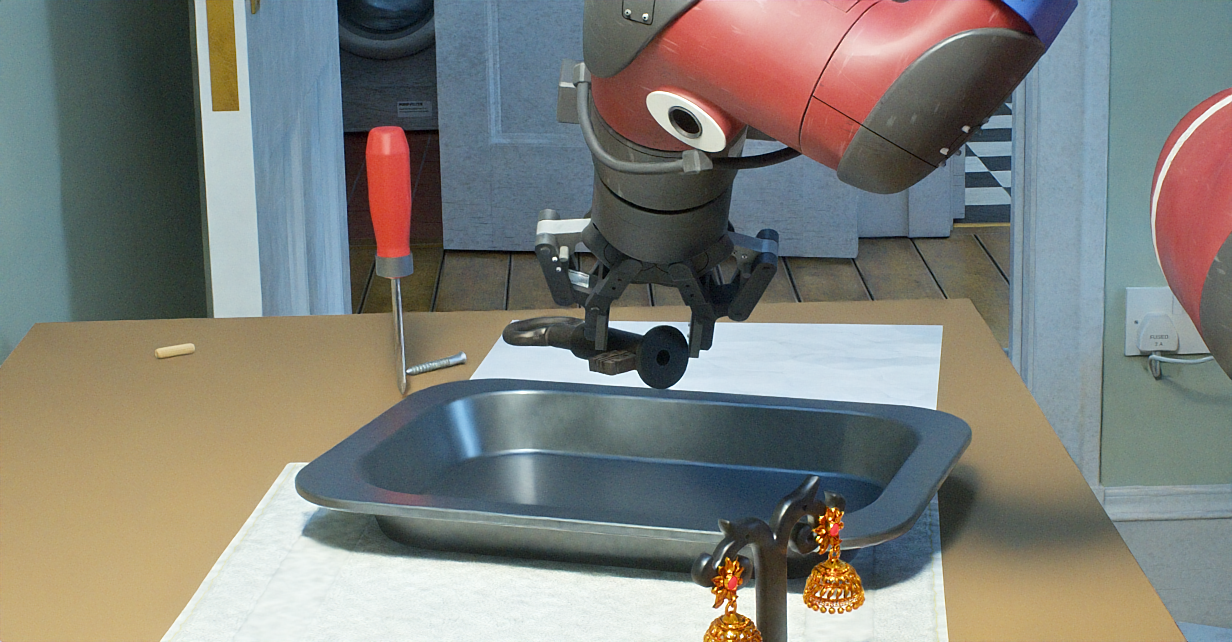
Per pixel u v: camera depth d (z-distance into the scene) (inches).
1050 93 127.07
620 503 62.92
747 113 49.53
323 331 80.58
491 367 76.02
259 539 61.01
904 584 57.19
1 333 83.10
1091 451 131.42
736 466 65.43
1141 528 132.49
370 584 57.88
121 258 105.34
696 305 58.61
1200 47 127.16
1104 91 126.74
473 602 56.65
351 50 275.93
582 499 63.28
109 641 55.25
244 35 90.34
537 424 67.10
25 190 87.27
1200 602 133.59
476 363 76.54
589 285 59.00
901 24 47.99
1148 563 132.98
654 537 56.49
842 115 48.30
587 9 50.62
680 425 65.99
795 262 218.10
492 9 218.35
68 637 55.52
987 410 70.73
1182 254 47.24
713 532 56.03
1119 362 131.13
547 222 57.45
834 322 80.37
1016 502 63.05
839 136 48.55
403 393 72.60
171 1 120.11
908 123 47.98
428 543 59.76
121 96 106.25
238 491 65.13
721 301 58.88
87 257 98.04
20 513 63.77
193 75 126.24
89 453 68.55
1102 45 126.18
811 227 217.76
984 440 68.05
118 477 66.46
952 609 56.10
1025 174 130.23
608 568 58.59
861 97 48.07
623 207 54.62
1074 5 48.65
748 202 218.19
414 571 58.65
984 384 73.24
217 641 54.67
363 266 219.94
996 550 59.72
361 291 211.20
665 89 50.40
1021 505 62.82
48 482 66.16
